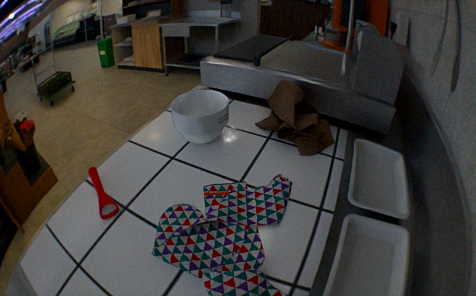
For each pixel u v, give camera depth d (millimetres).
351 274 282
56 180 1515
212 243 327
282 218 370
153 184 416
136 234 331
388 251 303
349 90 548
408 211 342
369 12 972
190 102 533
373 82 506
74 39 7353
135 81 3070
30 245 254
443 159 290
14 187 1013
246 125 569
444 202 249
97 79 3298
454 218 199
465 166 219
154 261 299
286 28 4350
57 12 7382
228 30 2984
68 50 6632
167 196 397
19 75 6017
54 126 2208
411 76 593
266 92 641
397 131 591
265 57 705
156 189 407
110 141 1983
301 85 586
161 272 286
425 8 377
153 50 3003
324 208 384
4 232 818
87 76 3501
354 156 462
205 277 268
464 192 202
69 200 363
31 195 1222
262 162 471
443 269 170
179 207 375
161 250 296
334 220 367
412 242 311
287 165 466
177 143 511
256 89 648
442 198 260
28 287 174
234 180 433
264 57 705
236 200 385
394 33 646
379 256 299
